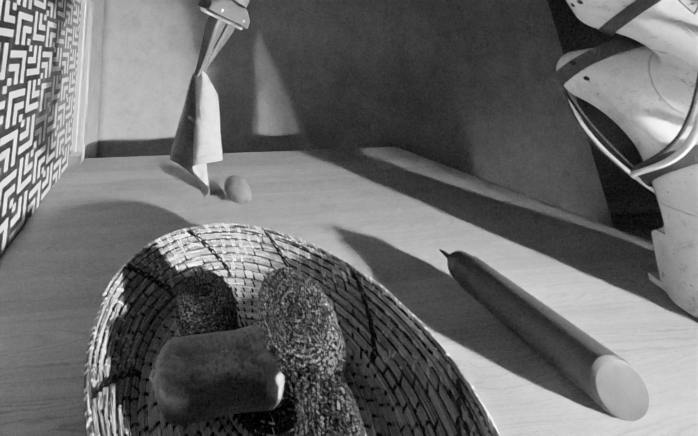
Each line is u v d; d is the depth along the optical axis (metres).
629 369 0.285
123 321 0.350
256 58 1.931
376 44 2.026
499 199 0.707
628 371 0.285
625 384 0.283
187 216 0.637
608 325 0.378
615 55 0.474
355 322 0.359
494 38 2.114
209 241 0.483
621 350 0.346
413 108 1.949
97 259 0.503
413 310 0.401
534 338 0.333
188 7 1.967
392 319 0.338
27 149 0.617
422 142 1.904
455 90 2.002
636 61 0.448
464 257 0.433
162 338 0.354
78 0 1.027
